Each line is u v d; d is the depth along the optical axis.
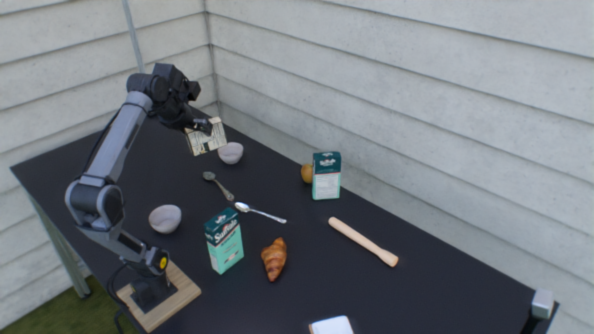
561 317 1.401
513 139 1.244
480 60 1.216
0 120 1.586
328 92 1.723
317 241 1.239
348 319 1.019
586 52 1.015
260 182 1.484
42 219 1.715
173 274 1.122
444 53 1.284
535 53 1.109
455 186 1.476
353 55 1.549
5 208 1.722
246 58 2.020
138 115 0.855
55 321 1.939
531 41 1.090
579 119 1.089
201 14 2.072
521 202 1.310
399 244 1.223
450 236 1.584
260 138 2.221
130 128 0.837
